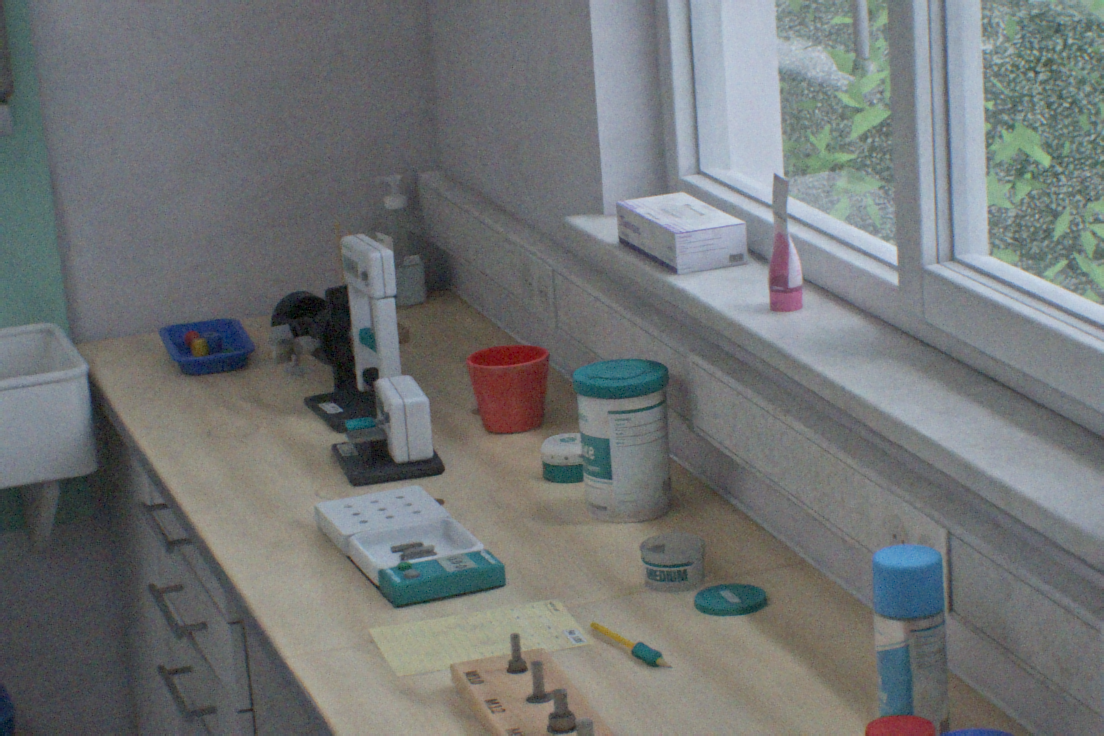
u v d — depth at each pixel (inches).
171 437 150.16
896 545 103.98
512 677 112.13
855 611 118.95
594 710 108.38
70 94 167.43
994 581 103.56
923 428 107.52
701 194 141.48
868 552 114.60
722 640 116.86
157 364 164.38
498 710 109.02
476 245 163.94
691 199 138.75
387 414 140.22
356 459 142.05
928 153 114.45
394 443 140.31
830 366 116.41
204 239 172.07
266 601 125.15
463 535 128.60
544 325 159.24
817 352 118.54
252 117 171.16
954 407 109.81
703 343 132.76
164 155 170.06
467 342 164.20
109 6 166.89
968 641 110.71
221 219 172.10
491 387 145.49
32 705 175.90
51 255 168.21
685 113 143.64
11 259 167.53
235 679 140.67
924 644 102.63
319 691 114.66
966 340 112.52
